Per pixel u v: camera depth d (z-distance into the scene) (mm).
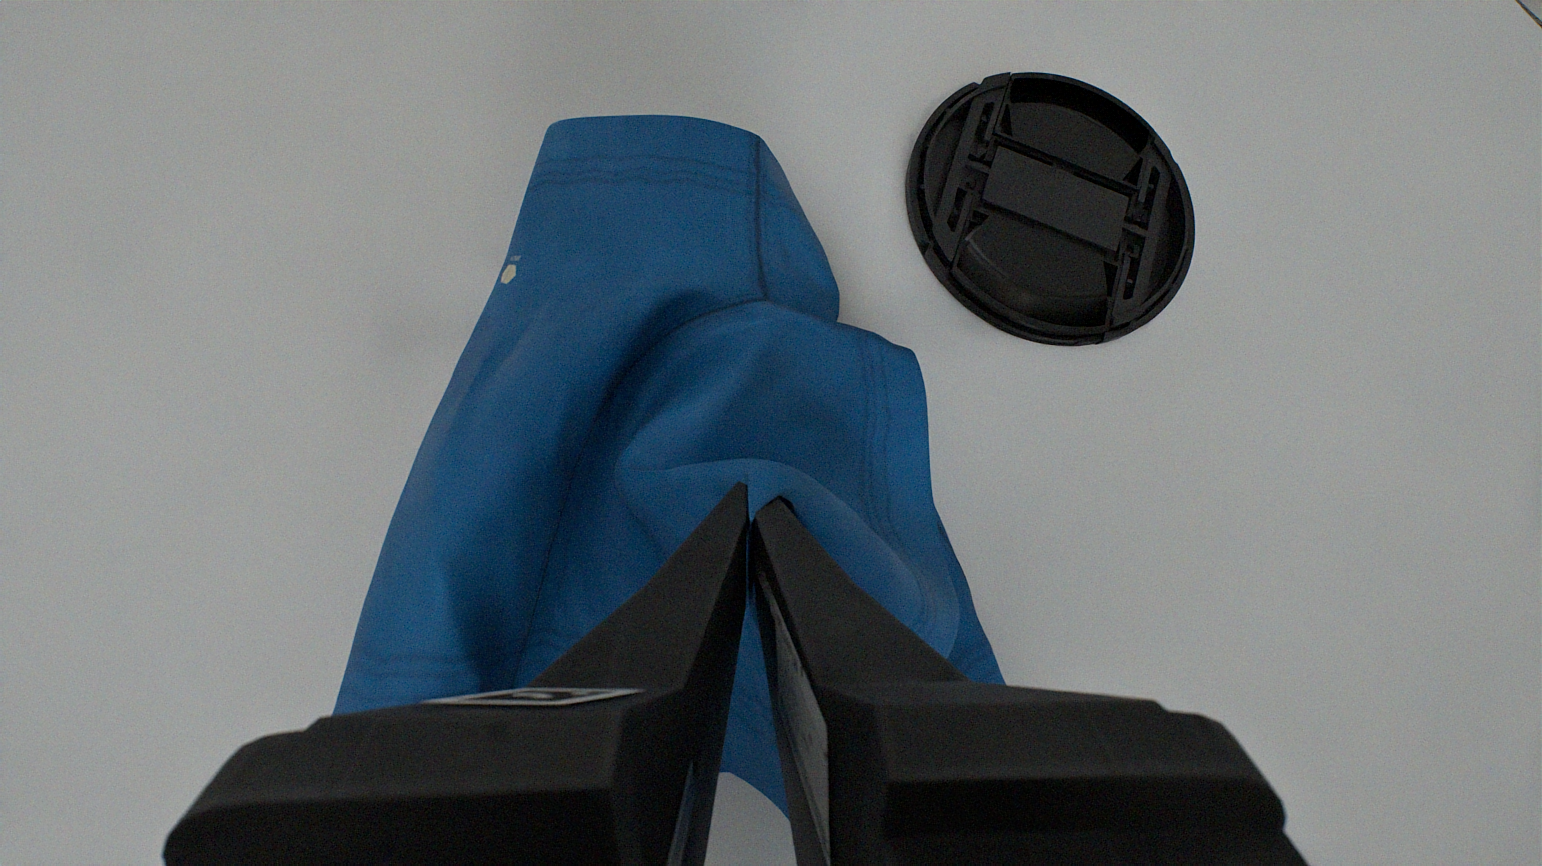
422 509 144
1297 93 257
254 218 195
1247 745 195
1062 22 251
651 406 176
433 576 139
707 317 170
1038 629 195
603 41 224
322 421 183
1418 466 224
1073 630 196
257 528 175
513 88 215
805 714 76
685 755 73
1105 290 217
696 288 164
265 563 173
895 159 228
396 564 142
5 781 157
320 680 169
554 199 190
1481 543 220
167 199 193
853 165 225
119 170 193
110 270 186
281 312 189
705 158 186
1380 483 221
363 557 177
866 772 54
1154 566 204
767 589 99
